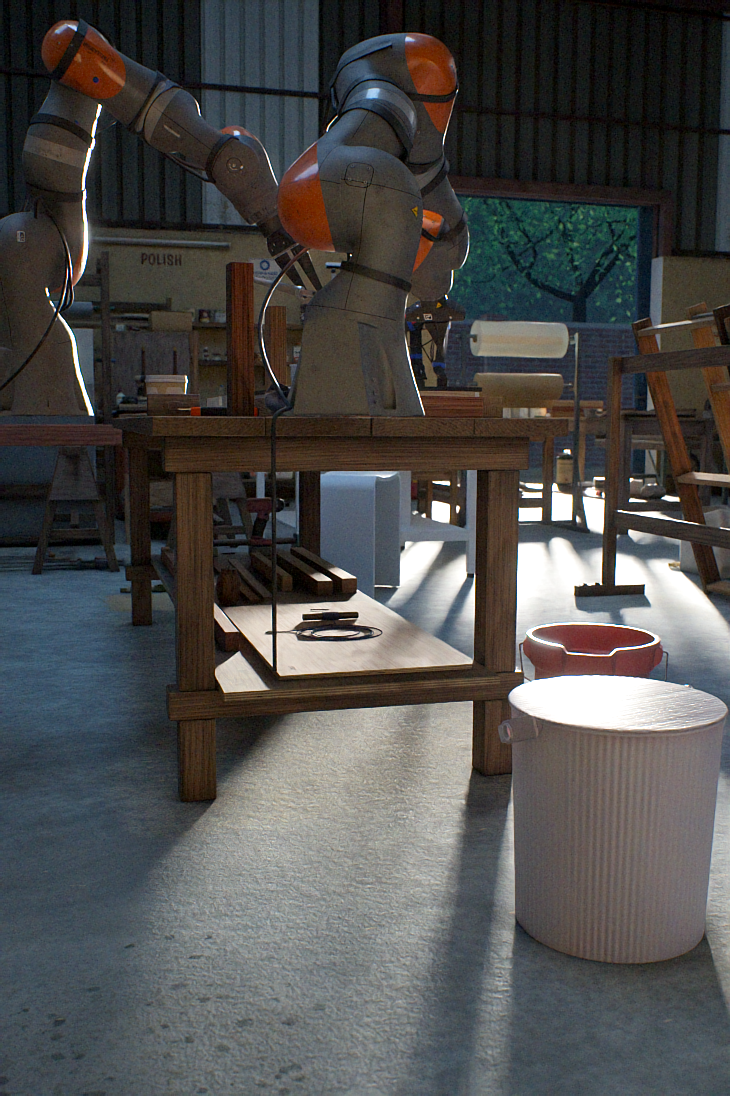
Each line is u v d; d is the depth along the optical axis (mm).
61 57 2151
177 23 9630
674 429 4528
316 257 10100
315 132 10064
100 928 1571
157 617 4067
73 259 2359
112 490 6381
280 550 3816
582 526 7715
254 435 1925
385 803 2097
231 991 1399
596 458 17893
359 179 1705
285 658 2230
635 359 4420
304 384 1709
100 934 1552
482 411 2244
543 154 10678
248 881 1737
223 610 2791
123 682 3055
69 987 1405
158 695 2912
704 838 1500
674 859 1462
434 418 2010
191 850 1861
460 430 2026
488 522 2197
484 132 10493
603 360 17725
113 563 5269
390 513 4816
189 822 1991
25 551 6087
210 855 1840
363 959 1485
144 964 1467
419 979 1432
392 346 1757
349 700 2160
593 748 1440
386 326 1750
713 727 1465
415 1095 1183
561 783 1471
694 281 11163
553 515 8615
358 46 2013
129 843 1890
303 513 4014
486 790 2174
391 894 1692
